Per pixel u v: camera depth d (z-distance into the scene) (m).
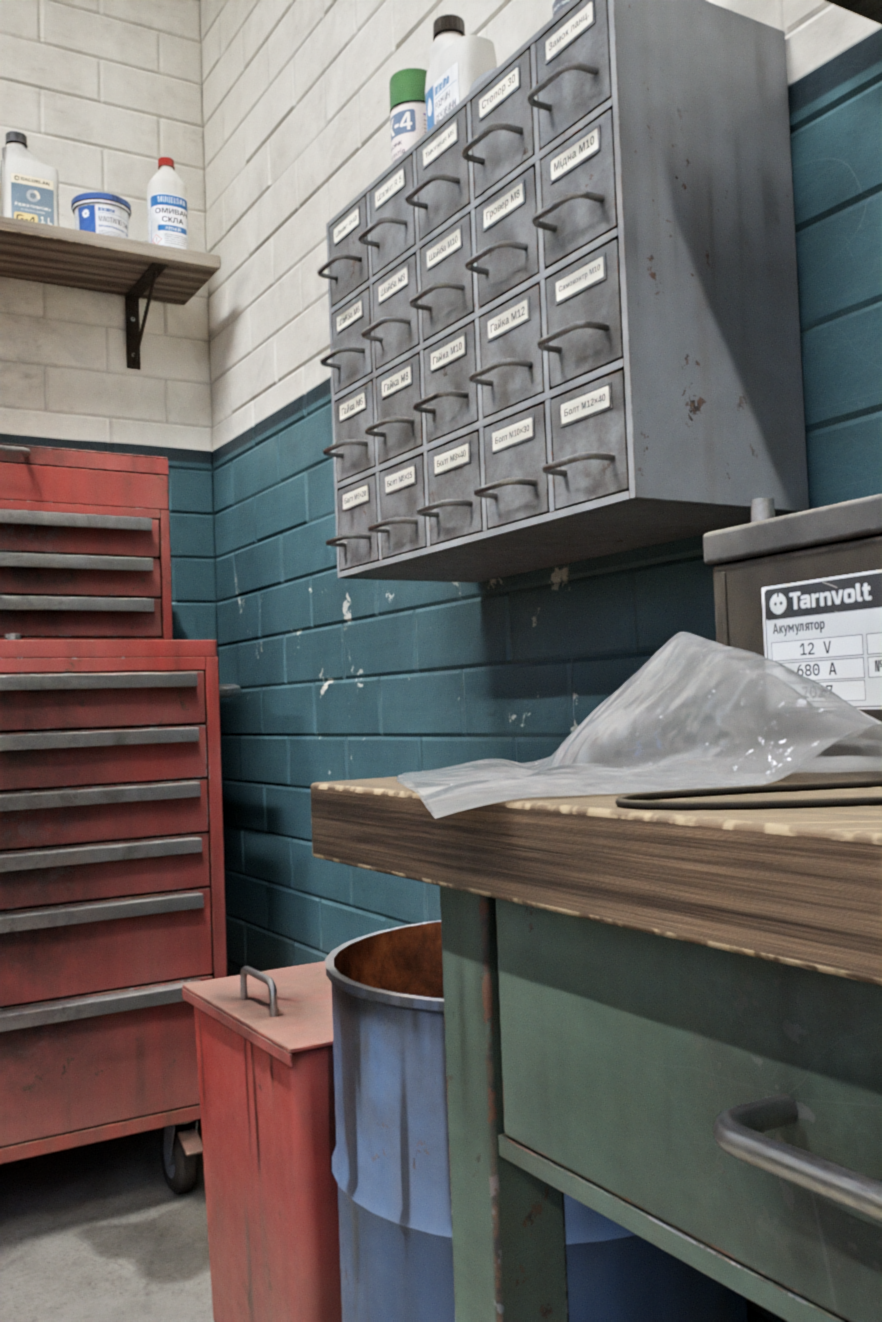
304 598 2.136
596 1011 0.551
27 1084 1.813
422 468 1.302
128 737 1.893
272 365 2.256
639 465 0.989
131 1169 2.120
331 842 0.664
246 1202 1.386
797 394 1.097
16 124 2.386
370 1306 0.991
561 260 1.072
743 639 0.796
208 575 2.547
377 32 1.865
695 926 0.404
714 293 1.047
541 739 1.490
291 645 2.192
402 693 1.810
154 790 1.910
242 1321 1.413
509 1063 0.616
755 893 0.379
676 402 1.015
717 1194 0.481
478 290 1.199
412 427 1.321
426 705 1.744
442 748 1.705
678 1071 0.501
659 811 0.431
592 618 1.394
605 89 1.014
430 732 1.734
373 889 1.904
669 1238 0.510
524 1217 0.636
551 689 1.467
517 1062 0.609
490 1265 0.630
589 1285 0.914
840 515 0.714
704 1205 0.488
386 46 1.837
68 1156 2.195
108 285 2.413
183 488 2.527
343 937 2.002
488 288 1.180
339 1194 1.062
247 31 2.357
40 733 1.853
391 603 1.841
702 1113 0.489
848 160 1.058
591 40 1.030
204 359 2.570
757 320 1.075
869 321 1.039
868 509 0.695
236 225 2.427
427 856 0.568
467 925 0.648
